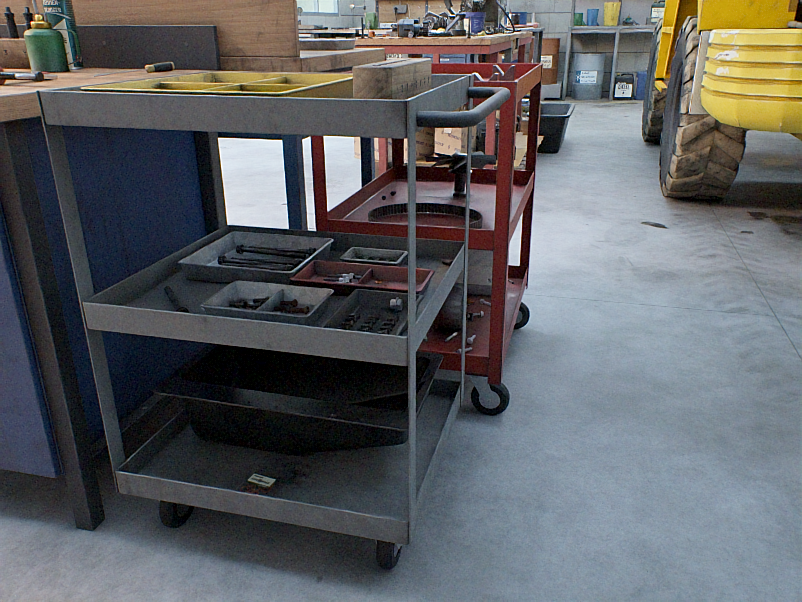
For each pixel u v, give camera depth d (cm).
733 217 355.7
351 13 979.9
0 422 131.2
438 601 121.0
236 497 122.0
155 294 130.2
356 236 151.8
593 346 215.5
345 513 116.6
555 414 178.1
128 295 126.4
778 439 167.3
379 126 90.6
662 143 416.3
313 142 156.7
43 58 154.0
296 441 134.8
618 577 126.0
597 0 899.1
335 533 137.1
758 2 303.3
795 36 254.0
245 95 99.8
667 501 145.8
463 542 134.5
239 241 155.6
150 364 158.7
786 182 430.4
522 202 182.5
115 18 170.4
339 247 153.9
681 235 326.9
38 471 133.4
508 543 134.2
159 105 98.0
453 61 713.4
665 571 127.4
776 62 260.4
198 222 172.8
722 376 196.8
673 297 253.4
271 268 139.1
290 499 126.3
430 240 147.5
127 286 125.9
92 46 170.4
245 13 161.2
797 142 568.4
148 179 151.7
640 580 125.4
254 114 94.7
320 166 158.3
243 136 175.7
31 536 137.7
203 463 137.0
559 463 158.3
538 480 152.5
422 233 158.0
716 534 136.5
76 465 132.7
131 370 152.1
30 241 115.9
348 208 184.2
